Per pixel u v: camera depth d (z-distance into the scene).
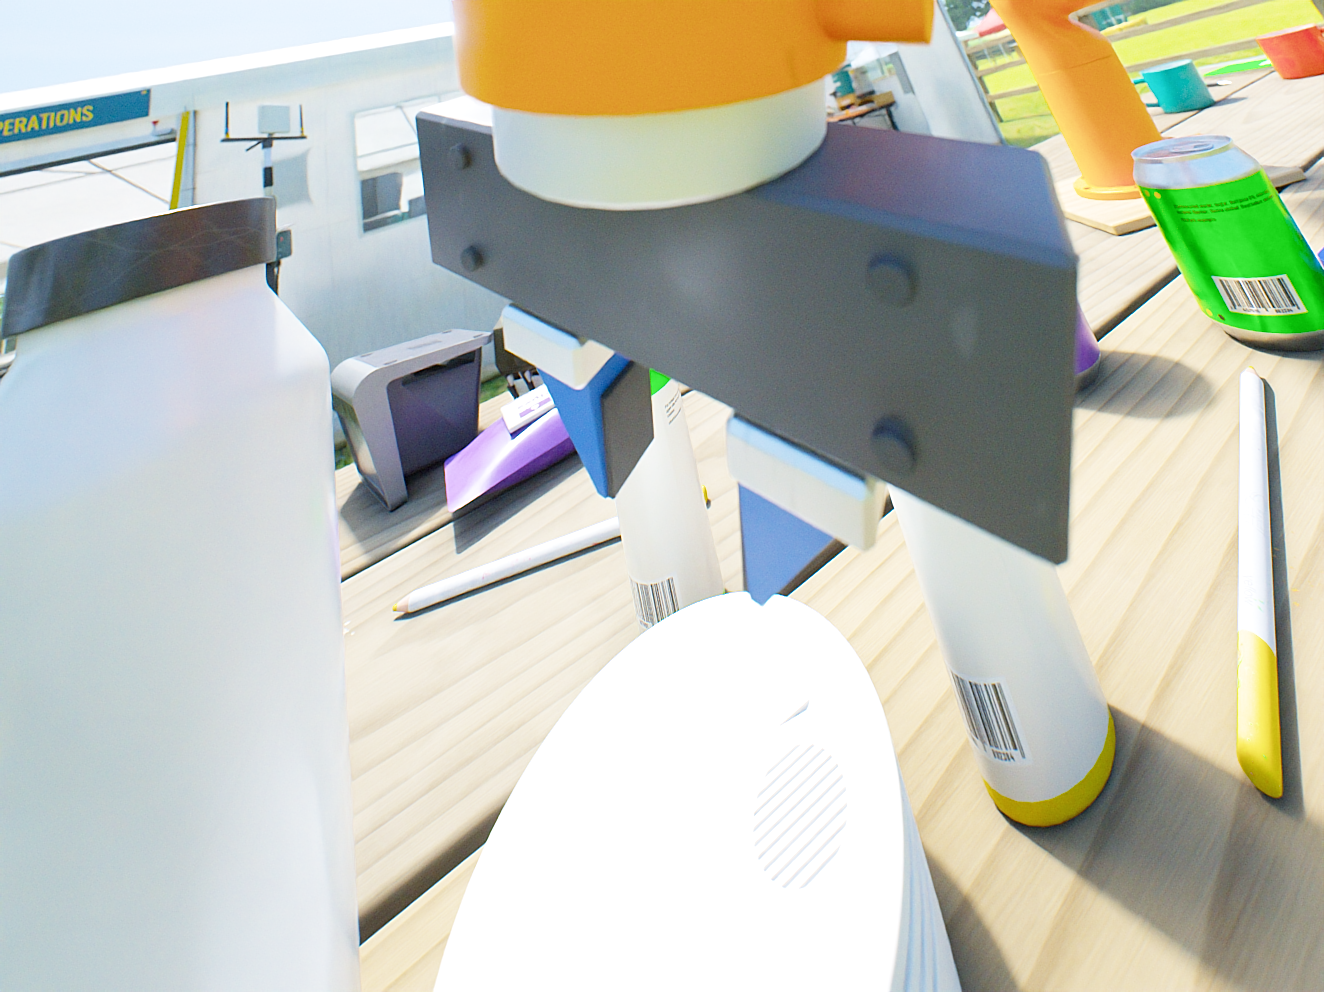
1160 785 0.135
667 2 0.059
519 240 0.102
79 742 0.087
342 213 2.792
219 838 0.093
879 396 0.066
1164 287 0.380
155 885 0.086
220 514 0.107
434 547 0.331
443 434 0.444
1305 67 0.848
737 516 0.276
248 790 0.098
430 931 0.151
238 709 0.100
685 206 0.079
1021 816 0.135
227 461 0.111
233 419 0.114
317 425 0.132
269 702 0.104
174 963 0.085
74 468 0.098
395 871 0.168
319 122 2.920
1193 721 0.145
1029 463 0.057
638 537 0.217
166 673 0.095
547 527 0.316
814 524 0.076
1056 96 0.591
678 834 0.121
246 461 0.114
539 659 0.228
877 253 0.064
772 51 0.066
